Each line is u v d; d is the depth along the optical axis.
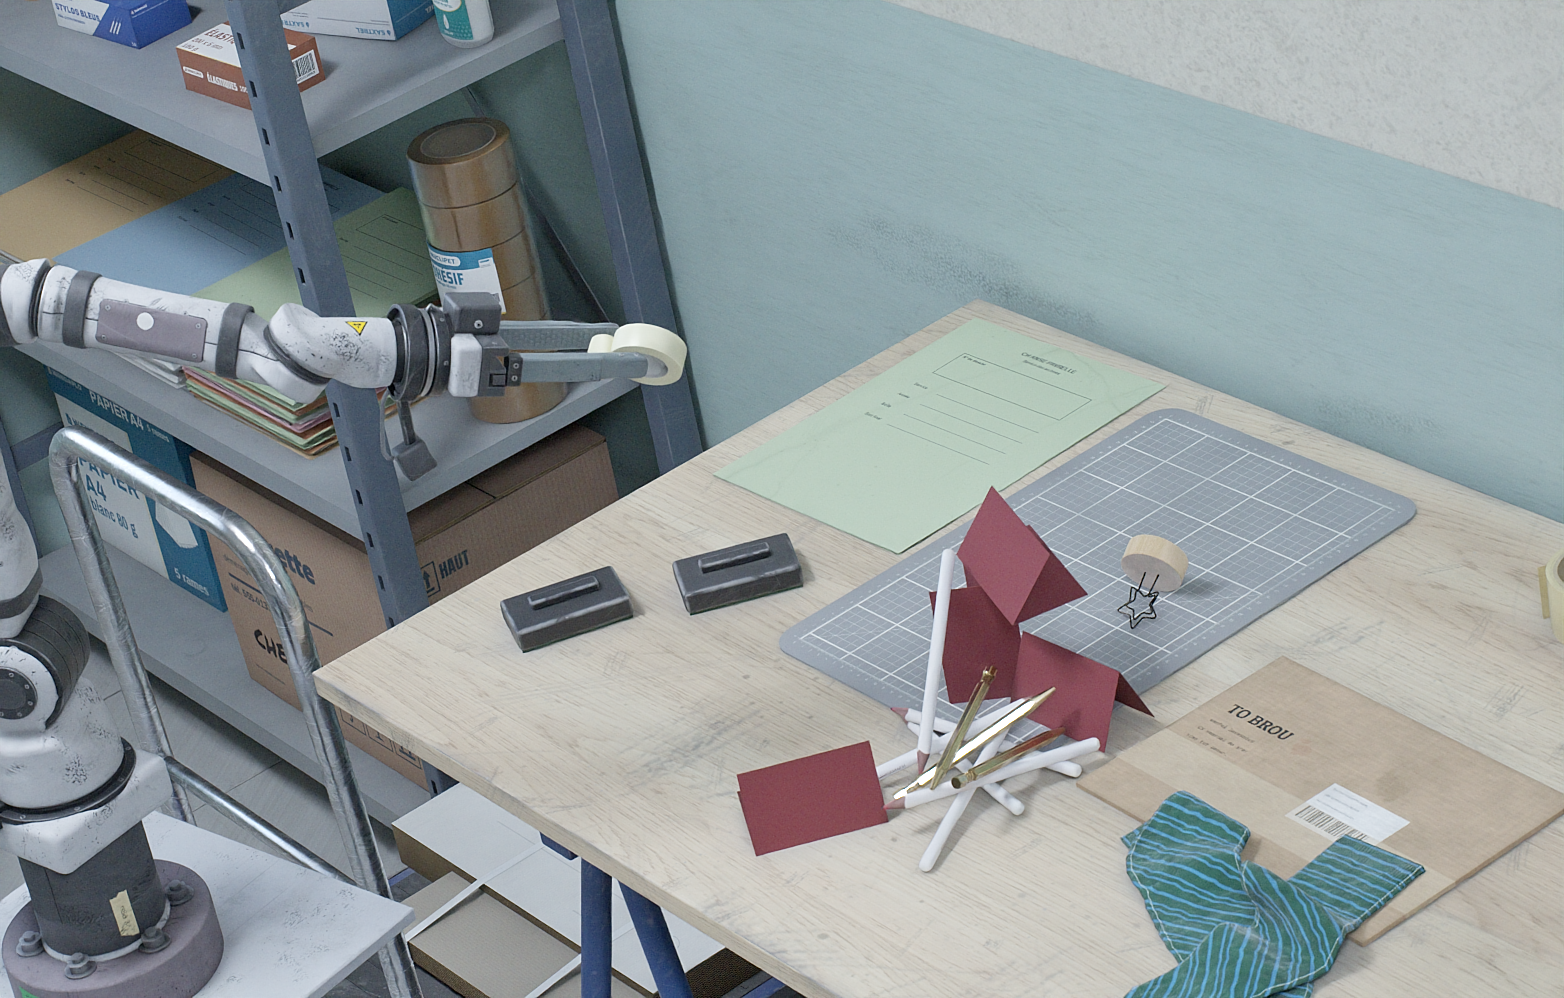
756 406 4.071
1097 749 2.925
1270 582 3.098
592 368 2.860
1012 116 3.493
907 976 2.751
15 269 2.837
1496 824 2.764
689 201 4.005
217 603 4.667
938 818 2.911
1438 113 3.042
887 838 2.901
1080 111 3.409
